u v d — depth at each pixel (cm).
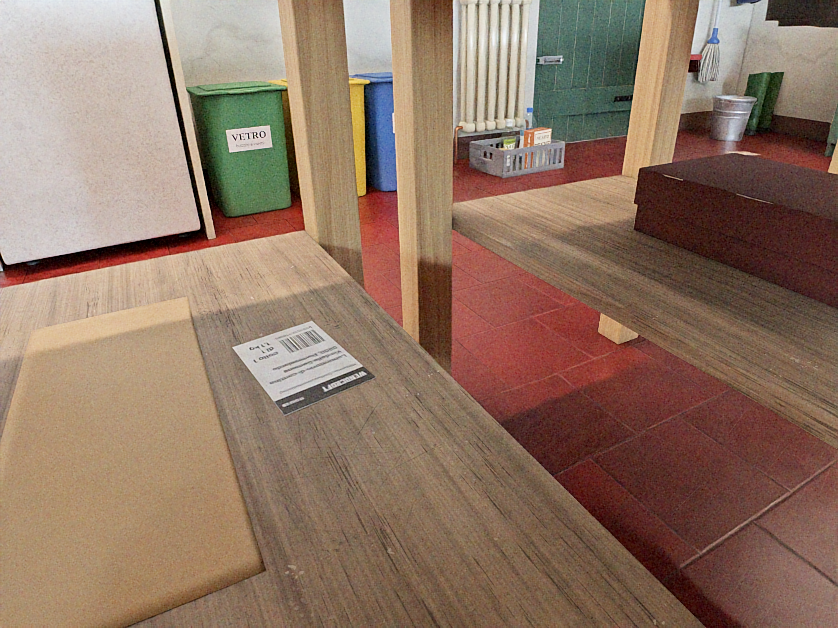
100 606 24.3
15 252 143.3
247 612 24.1
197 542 27.6
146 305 52.7
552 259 60.9
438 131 68.8
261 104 176.8
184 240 169.3
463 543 27.4
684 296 51.9
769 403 38.9
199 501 30.1
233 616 24.0
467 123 247.5
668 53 81.7
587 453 80.2
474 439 34.4
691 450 80.0
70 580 25.5
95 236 151.6
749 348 43.2
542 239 66.8
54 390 40.0
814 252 49.3
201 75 197.8
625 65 293.8
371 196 209.0
